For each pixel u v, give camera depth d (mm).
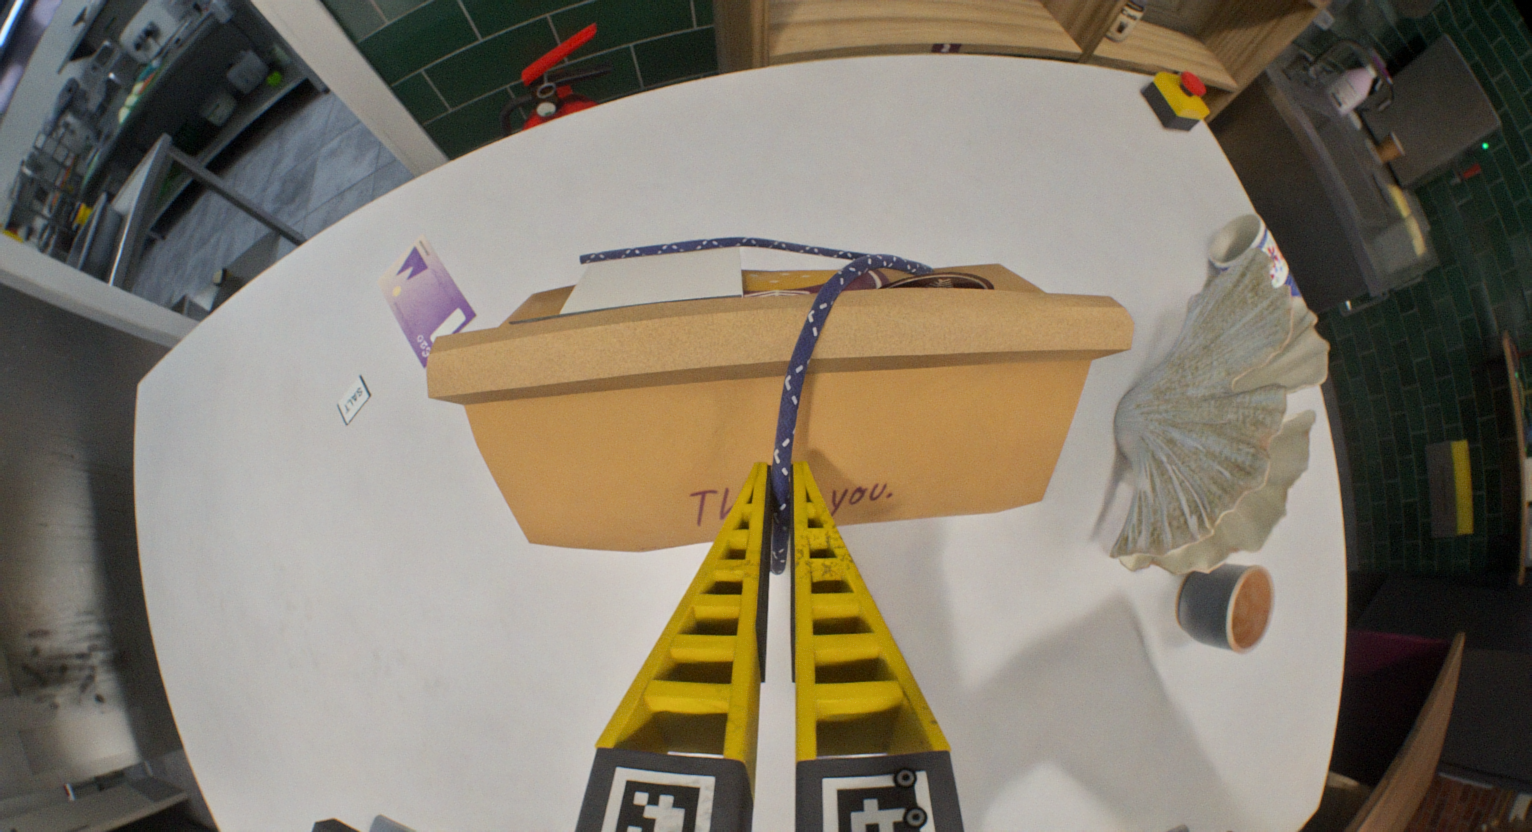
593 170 418
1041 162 423
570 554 369
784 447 135
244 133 1568
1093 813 328
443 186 419
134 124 696
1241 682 342
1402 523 843
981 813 334
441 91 513
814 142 421
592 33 444
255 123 1574
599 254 237
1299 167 551
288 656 347
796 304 143
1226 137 730
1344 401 1173
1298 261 658
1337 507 368
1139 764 335
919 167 418
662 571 367
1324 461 377
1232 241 396
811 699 73
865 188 414
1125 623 358
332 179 1454
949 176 417
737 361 145
